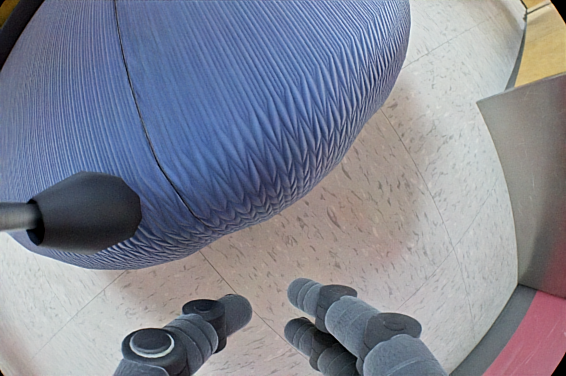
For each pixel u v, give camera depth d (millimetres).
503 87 325
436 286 289
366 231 269
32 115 58
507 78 333
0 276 174
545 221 214
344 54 77
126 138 66
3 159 53
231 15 70
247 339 252
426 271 284
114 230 53
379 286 273
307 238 260
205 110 70
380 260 273
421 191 280
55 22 55
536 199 234
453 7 307
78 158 63
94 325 222
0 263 178
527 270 295
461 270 297
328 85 80
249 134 75
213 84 70
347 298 94
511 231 325
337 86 82
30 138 58
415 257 281
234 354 250
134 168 67
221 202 84
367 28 78
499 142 291
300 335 112
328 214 263
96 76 64
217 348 93
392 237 275
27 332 182
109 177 58
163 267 239
